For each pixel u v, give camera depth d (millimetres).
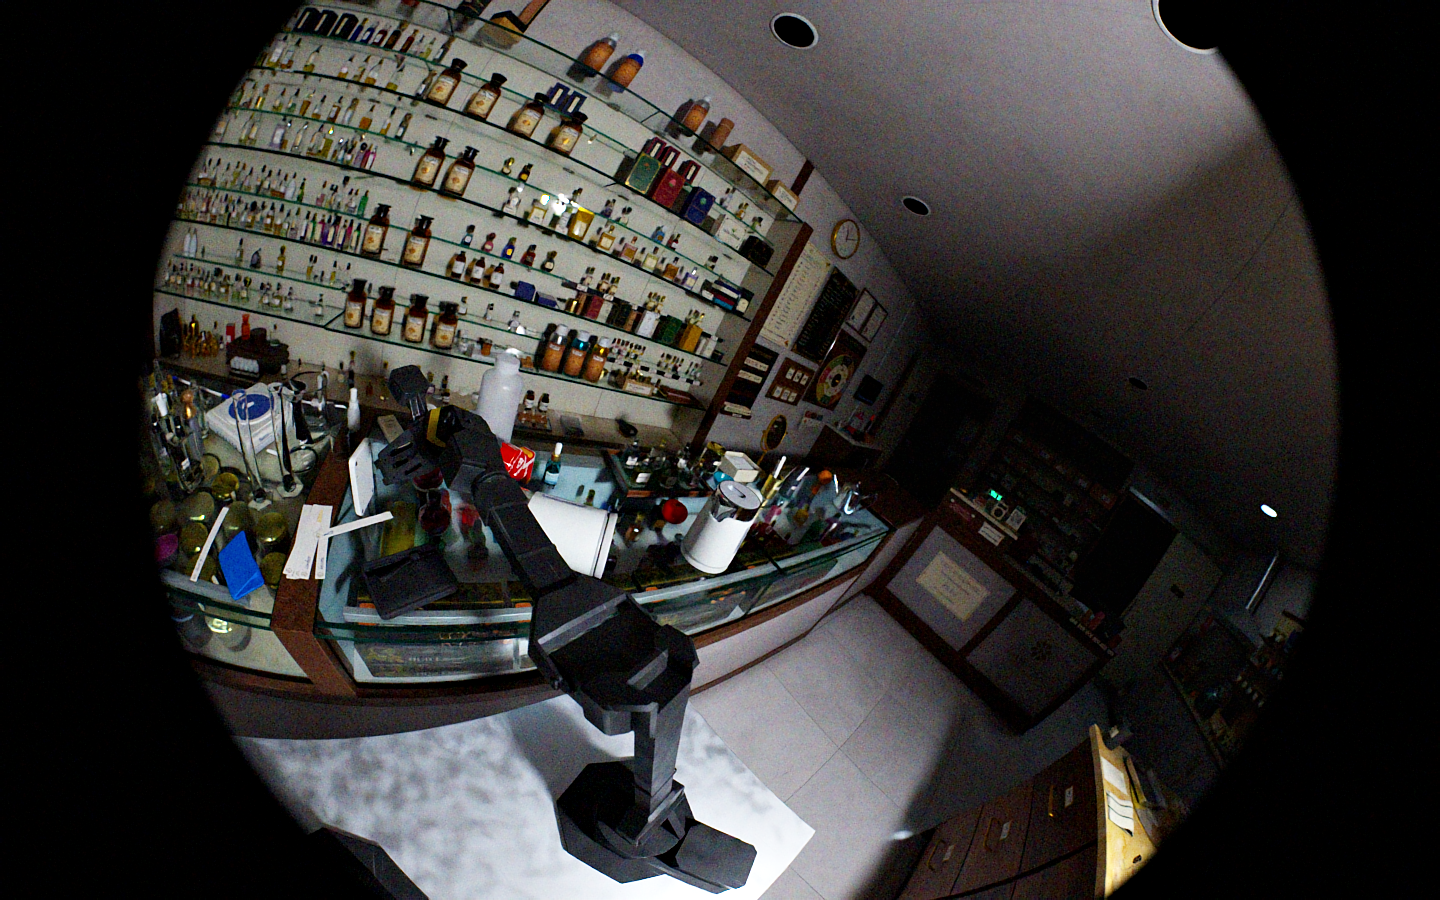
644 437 1994
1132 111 274
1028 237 1214
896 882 405
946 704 1474
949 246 1872
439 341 1022
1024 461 3416
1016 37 353
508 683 430
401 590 286
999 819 407
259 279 404
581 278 1468
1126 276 846
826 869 488
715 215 1691
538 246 1266
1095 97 340
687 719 477
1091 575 4341
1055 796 317
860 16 575
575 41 792
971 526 1960
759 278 1921
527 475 651
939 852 435
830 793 830
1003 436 3517
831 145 1501
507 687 422
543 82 847
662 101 1179
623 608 267
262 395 242
